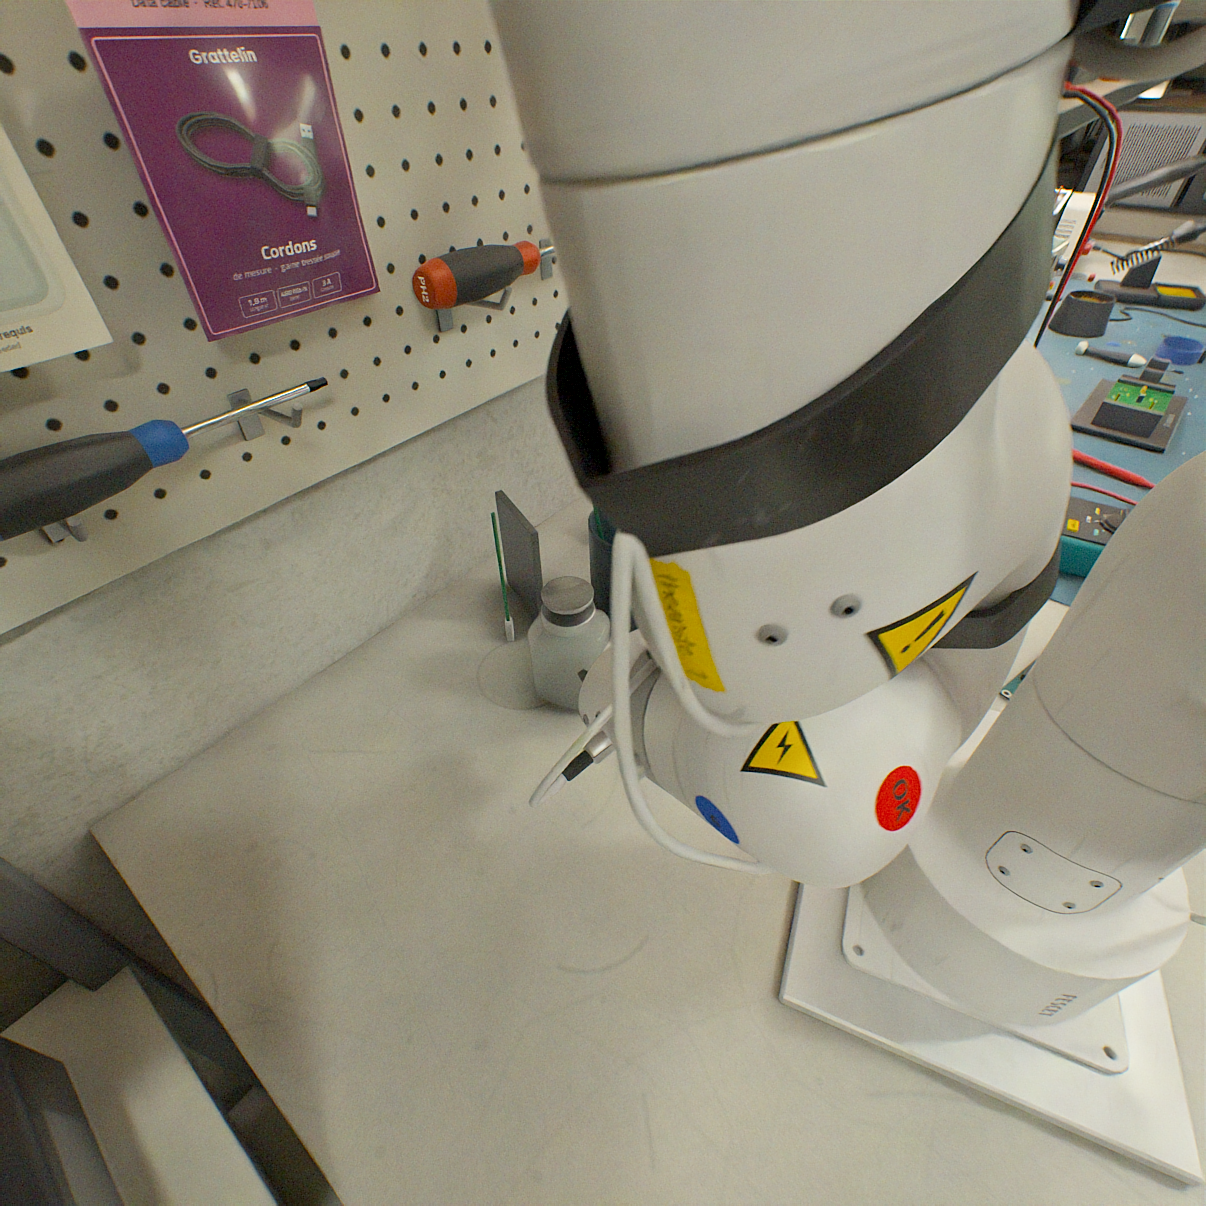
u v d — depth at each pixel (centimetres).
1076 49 9.2
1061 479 14.6
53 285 25.0
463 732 45.9
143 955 49.2
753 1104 29.7
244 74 26.5
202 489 35.9
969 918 27.6
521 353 51.1
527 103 8.8
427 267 37.4
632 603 15.9
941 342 8.9
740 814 20.0
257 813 41.3
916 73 6.8
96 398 30.3
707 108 7.2
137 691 40.0
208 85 25.7
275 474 39.0
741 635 13.1
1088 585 22.0
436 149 38.3
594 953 34.7
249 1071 60.5
